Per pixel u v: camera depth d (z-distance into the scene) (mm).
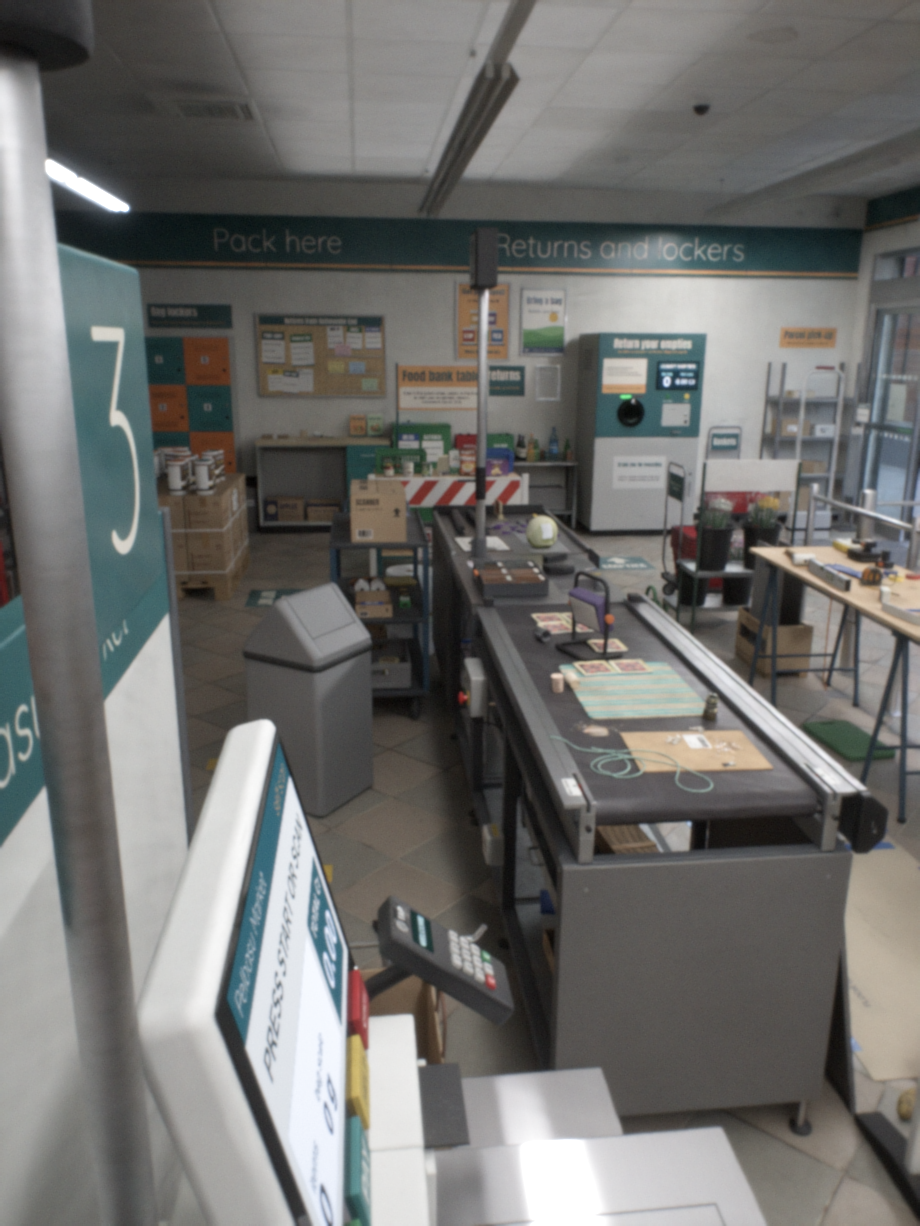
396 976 1068
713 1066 2074
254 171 8095
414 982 1401
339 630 3580
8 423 360
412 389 7515
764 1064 2088
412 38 4546
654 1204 1007
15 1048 652
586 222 8953
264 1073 537
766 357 9512
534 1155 1066
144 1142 466
